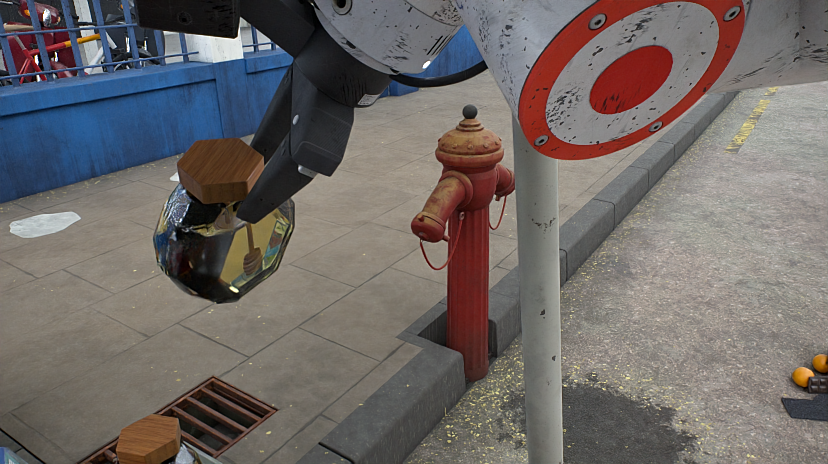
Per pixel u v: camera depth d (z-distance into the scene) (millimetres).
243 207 389
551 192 445
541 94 201
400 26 297
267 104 5108
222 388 2066
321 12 316
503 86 218
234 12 290
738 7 195
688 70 214
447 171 2049
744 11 197
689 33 198
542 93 200
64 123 3770
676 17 190
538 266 466
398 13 293
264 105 5083
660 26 191
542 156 431
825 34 220
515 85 205
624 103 218
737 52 223
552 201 448
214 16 290
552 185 443
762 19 217
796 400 2202
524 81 199
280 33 323
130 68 4720
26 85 3756
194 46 4626
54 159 3763
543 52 190
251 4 308
